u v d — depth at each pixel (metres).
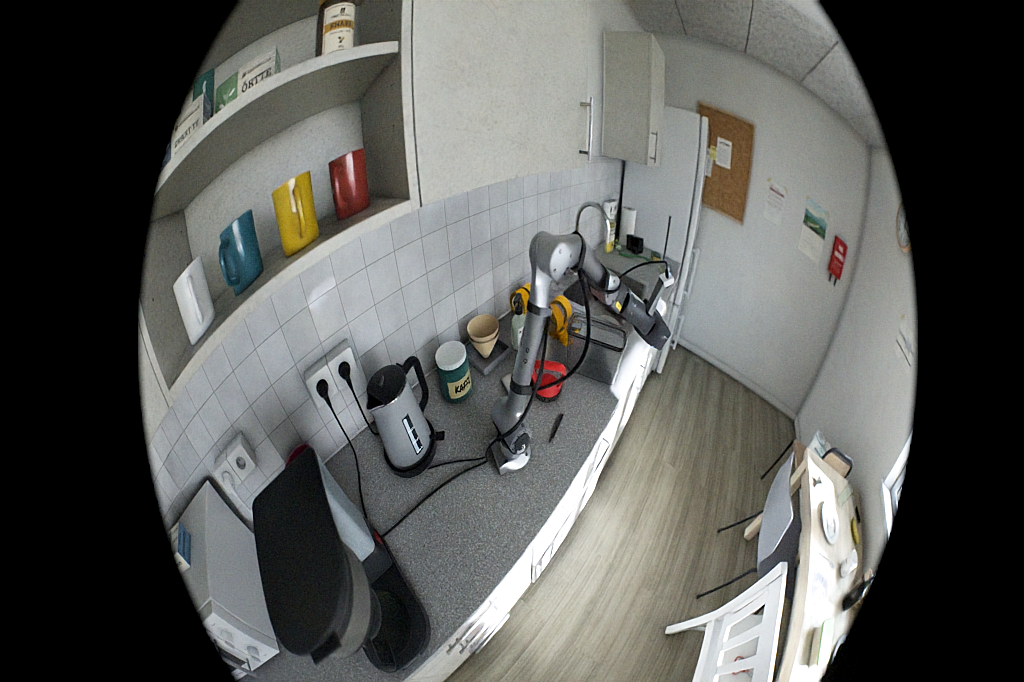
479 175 0.465
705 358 2.342
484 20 0.314
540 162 0.587
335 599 0.163
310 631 0.119
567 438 0.744
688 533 1.225
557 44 0.467
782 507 0.562
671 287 1.406
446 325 0.929
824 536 0.337
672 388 2.107
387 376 0.585
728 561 1.003
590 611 1.017
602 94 1.239
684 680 0.592
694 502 1.363
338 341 0.593
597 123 1.300
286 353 0.454
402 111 0.298
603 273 0.609
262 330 0.377
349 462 0.640
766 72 0.799
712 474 1.475
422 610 0.380
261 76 0.105
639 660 0.767
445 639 0.363
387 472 0.640
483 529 0.558
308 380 0.494
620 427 1.497
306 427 0.544
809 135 0.714
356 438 0.705
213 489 0.197
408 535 0.524
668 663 0.703
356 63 0.217
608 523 1.372
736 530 1.126
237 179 0.203
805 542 0.429
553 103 0.543
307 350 0.512
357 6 0.254
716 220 1.798
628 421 1.899
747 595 0.420
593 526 1.369
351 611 0.182
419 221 0.705
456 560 0.498
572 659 0.838
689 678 0.588
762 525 0.695
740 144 1.324
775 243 1.396
